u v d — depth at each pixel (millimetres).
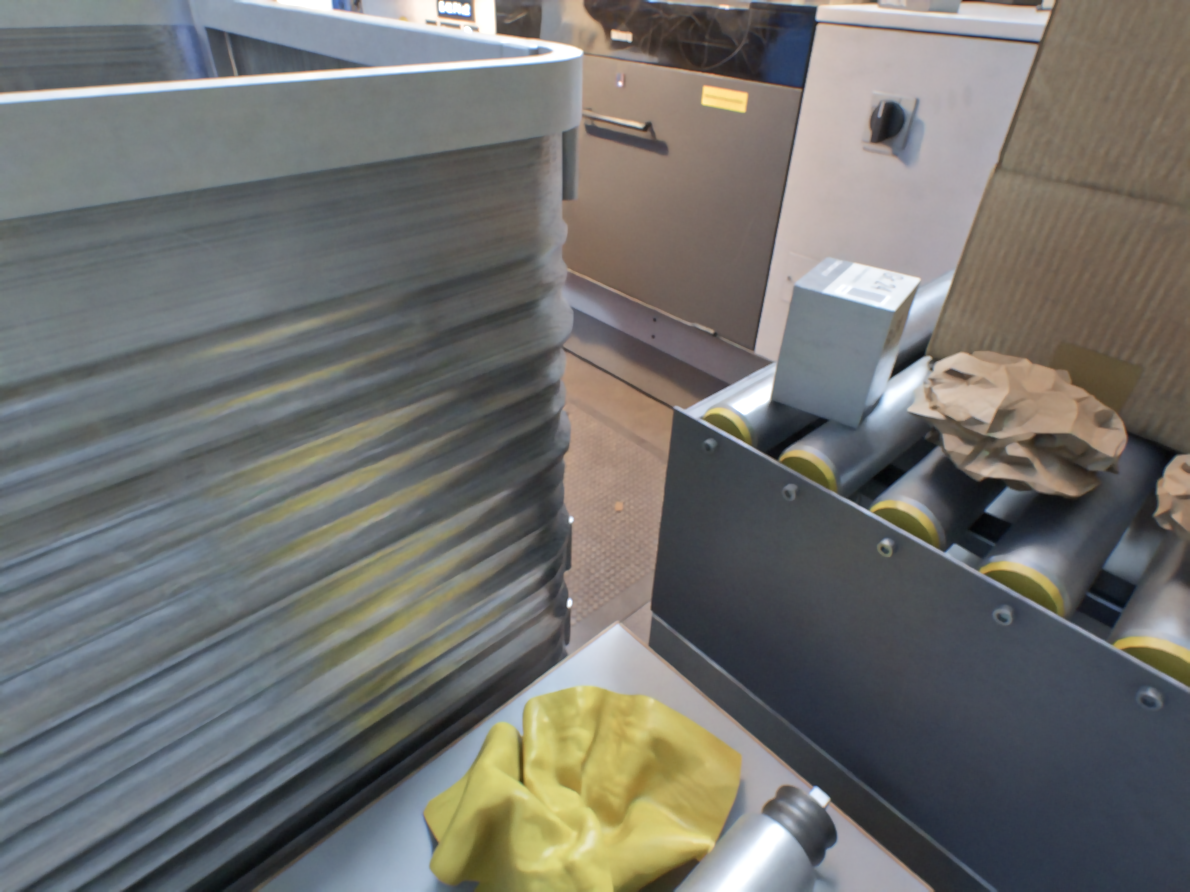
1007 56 904
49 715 279
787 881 347
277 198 255
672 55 1277
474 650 476
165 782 339
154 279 239
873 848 416
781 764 458
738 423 475
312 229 269
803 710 525
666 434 1865
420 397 335
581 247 1682
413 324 321
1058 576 359
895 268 1125
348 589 370
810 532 449
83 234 219
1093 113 412
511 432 401
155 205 229
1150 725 334
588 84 1461
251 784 387
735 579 524
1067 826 391
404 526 373
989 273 489
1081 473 386
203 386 267
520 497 437
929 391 430
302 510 326
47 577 260
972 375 414
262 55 635
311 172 259
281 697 372
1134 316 436
